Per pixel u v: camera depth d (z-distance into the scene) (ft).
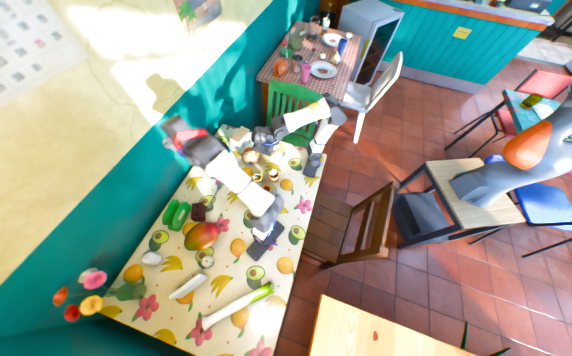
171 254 2.840
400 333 2.000
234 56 3.891
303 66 4.816
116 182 2.315
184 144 1.615
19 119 1.428
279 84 4.623
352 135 7.531
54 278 1.994
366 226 3.405
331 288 4.890
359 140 7.423
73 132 1.763
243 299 2.517
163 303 2.543
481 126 8.213
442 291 5.001
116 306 2.499
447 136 7.801
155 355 2.384
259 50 4.890
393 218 5.921
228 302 2.589
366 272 5.122
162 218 2.800
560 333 4.694
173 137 1.631
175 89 2.725
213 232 2.779
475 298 4.964
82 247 2.170
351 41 6.264
